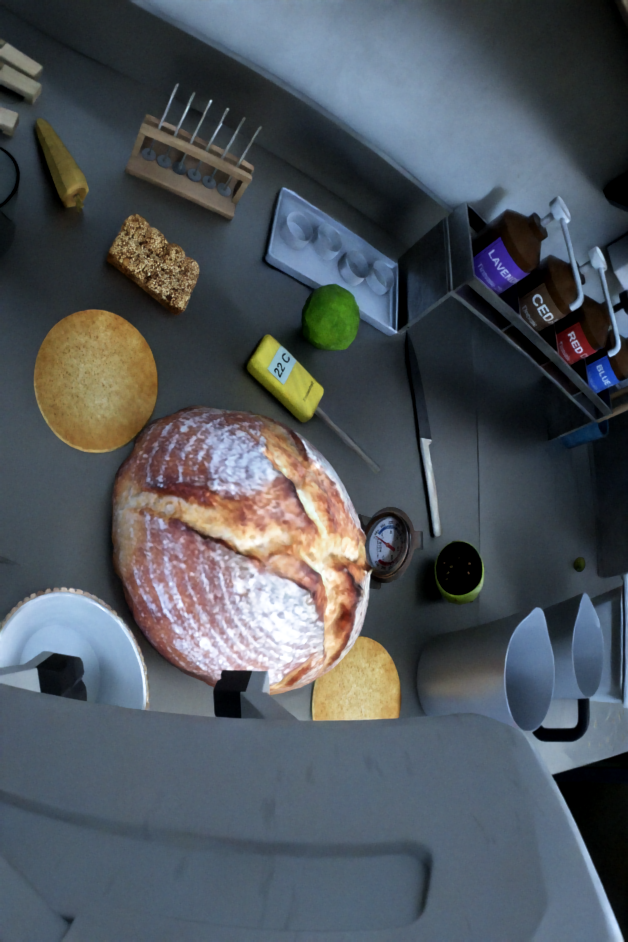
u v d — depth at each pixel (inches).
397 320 24.90
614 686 24.48
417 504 23.36
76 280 15.96
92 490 14.92
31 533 13.43
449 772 2.93
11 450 13.53
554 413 32.91
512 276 21.84
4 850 2.00
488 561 25.68
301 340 21.49
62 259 15.75
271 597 13.16
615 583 35.73
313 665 14.71
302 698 17.56
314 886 2.12
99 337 15.98
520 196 24.10
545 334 26.03
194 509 13.22
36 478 13.88
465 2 15.59
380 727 3.57
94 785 2.64
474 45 17.20
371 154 22.86
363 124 22.03
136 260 16.95
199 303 18.86
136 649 10.64
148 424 16.57
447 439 25.86
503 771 2.84
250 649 13.36
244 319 19.96
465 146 22.15
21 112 15.52
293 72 19.76
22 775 2.55
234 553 12.86
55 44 17.03
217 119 21.61
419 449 24.34
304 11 16.93
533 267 21.20
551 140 20.49
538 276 23.09
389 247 27.05
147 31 17.11
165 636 13.11
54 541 13.83
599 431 31.69
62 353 15.06
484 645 18.34
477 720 3.57
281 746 3.33
